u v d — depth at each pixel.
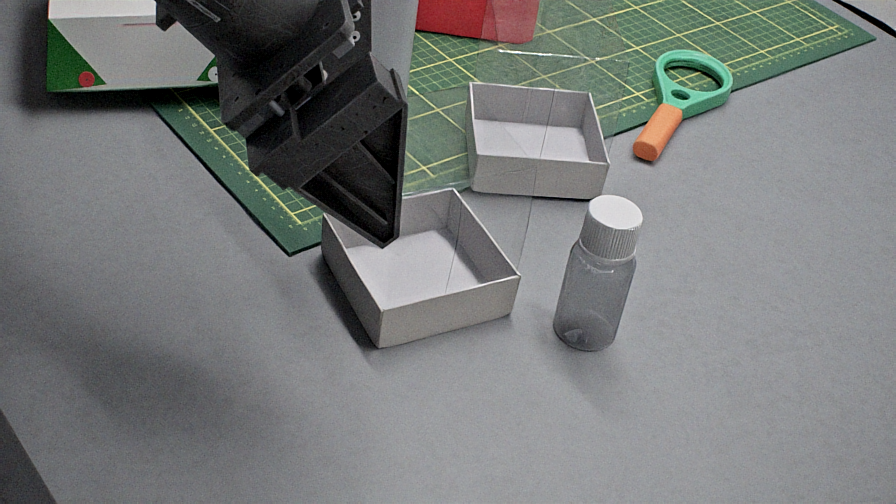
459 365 0.629
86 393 0.579
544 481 0.574
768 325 0.687
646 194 0.774
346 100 0.503
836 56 0.969
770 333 0.682
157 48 0.755
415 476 0.566
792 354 0.670
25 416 0.561
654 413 0.620
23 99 0.769
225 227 0.693
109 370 0.593
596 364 0.643
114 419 0.568
